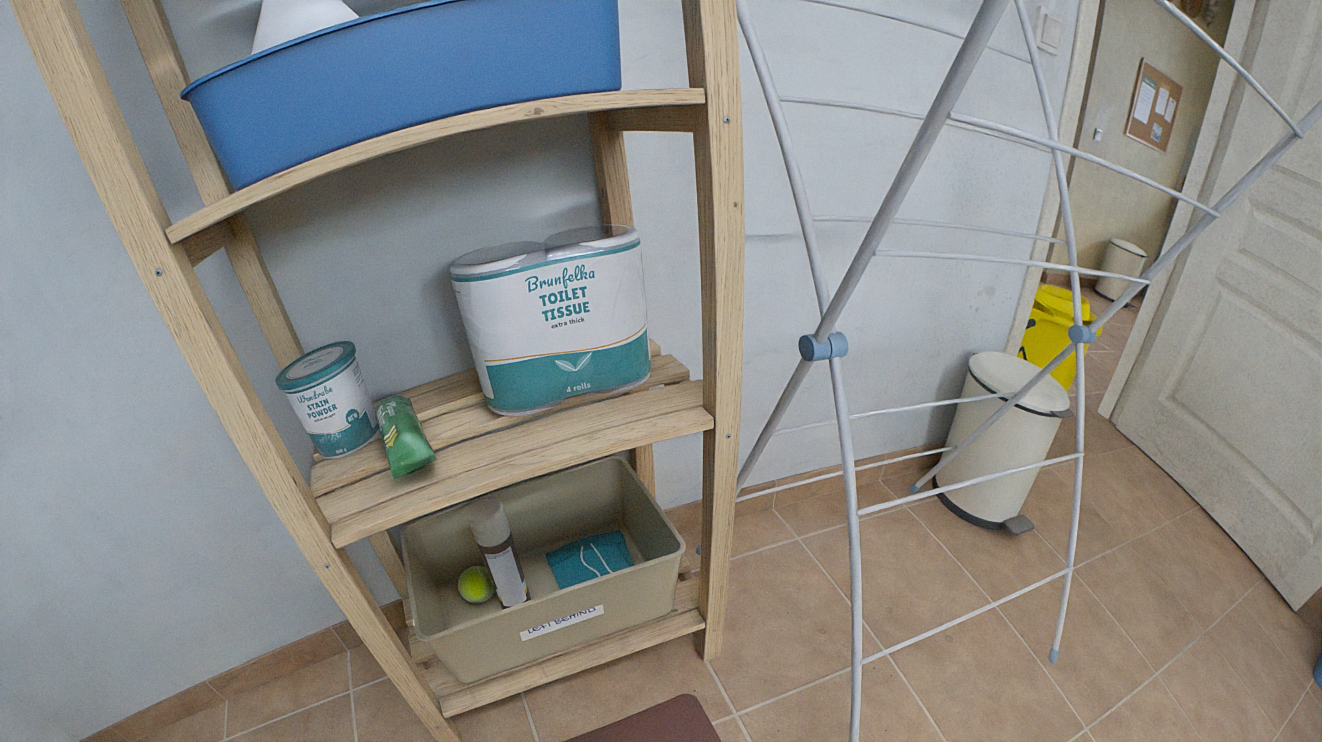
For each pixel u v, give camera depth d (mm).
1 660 768
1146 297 921
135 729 1069
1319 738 583
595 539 991
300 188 456
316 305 592
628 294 526
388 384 729
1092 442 1241
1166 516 1032
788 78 451
